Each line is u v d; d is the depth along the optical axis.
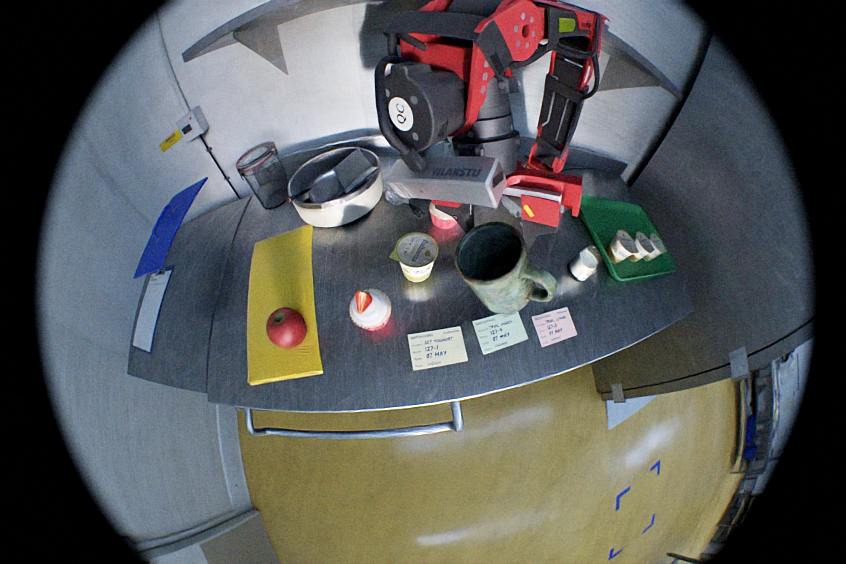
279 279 0.409
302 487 0.863
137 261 0.435
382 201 0.502
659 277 0.449
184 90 0.185
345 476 0.927
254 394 0.313
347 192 0.448
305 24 0.209
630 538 0.500
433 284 0.414
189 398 0.671
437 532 0.789
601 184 0.608
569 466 0.935
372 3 0.202
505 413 1.103
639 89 0.321
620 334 0.377
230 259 0.432
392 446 1.022
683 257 0.517
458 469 0.971
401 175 0.158
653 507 0.594
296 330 0.316
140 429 0.276
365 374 0.344
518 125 0.578
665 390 0.600
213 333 0.353
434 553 0.713
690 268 0.485
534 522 0.782
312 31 0.235
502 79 0.113
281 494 0.816
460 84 0.106
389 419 1.085
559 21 0.067
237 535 0.420
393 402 0.328
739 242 0.213
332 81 0.387
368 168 0.434
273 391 0.320
